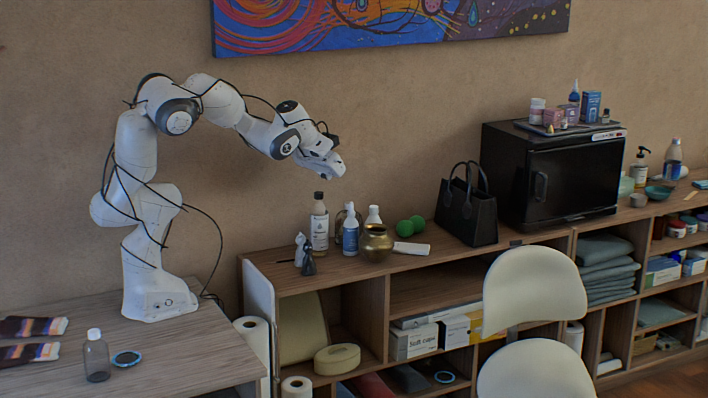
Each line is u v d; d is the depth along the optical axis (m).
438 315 2.804
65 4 2.219
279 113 2.341
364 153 2.827
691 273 3.425
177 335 2.270
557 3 2.965
